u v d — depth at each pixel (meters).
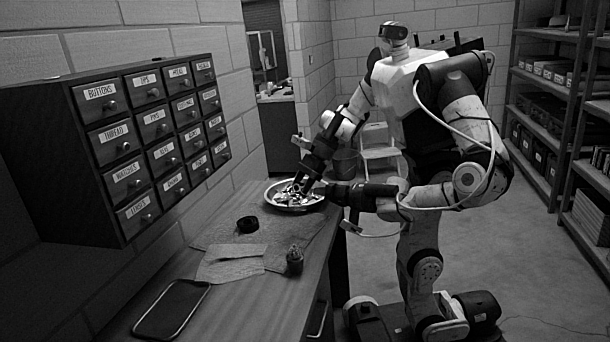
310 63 3.091
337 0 3.942
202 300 0.984
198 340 0.859
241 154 1.774
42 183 0.688
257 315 0.917
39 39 0.766
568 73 2.379
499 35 3.656
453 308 1.426
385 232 2.592
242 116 1.788
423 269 1.229
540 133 2.733
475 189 0.704
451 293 1.947
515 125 3.544
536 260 2.111
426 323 1.380
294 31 2.813
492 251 2.243
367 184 0.956
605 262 1.854
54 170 0.663
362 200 0.977
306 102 3.035
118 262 0.994
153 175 0.788
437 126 1.016
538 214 2.573
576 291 1.841
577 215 2.204
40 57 0.769
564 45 3.225
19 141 0.657
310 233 1.253
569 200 2.312
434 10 3.726
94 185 0.649
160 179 0.819
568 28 2.412
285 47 8.959
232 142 1.679
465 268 2.125
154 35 1.138
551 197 2.523
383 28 1.023
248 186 1.718
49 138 0.631
